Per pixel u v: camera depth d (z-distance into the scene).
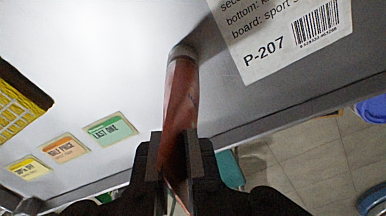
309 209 2.210
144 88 0.226
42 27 0.184
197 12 0.178
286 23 0.185
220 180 0.080
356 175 1.827
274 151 1.600
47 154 0.289
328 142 1.547
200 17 0.181
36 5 0.173
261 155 1.628
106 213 0.075
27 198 0.363
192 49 0.194
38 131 0.263
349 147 1.588
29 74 0.212
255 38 0.193
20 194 0.354
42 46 0.194
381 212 1.857
